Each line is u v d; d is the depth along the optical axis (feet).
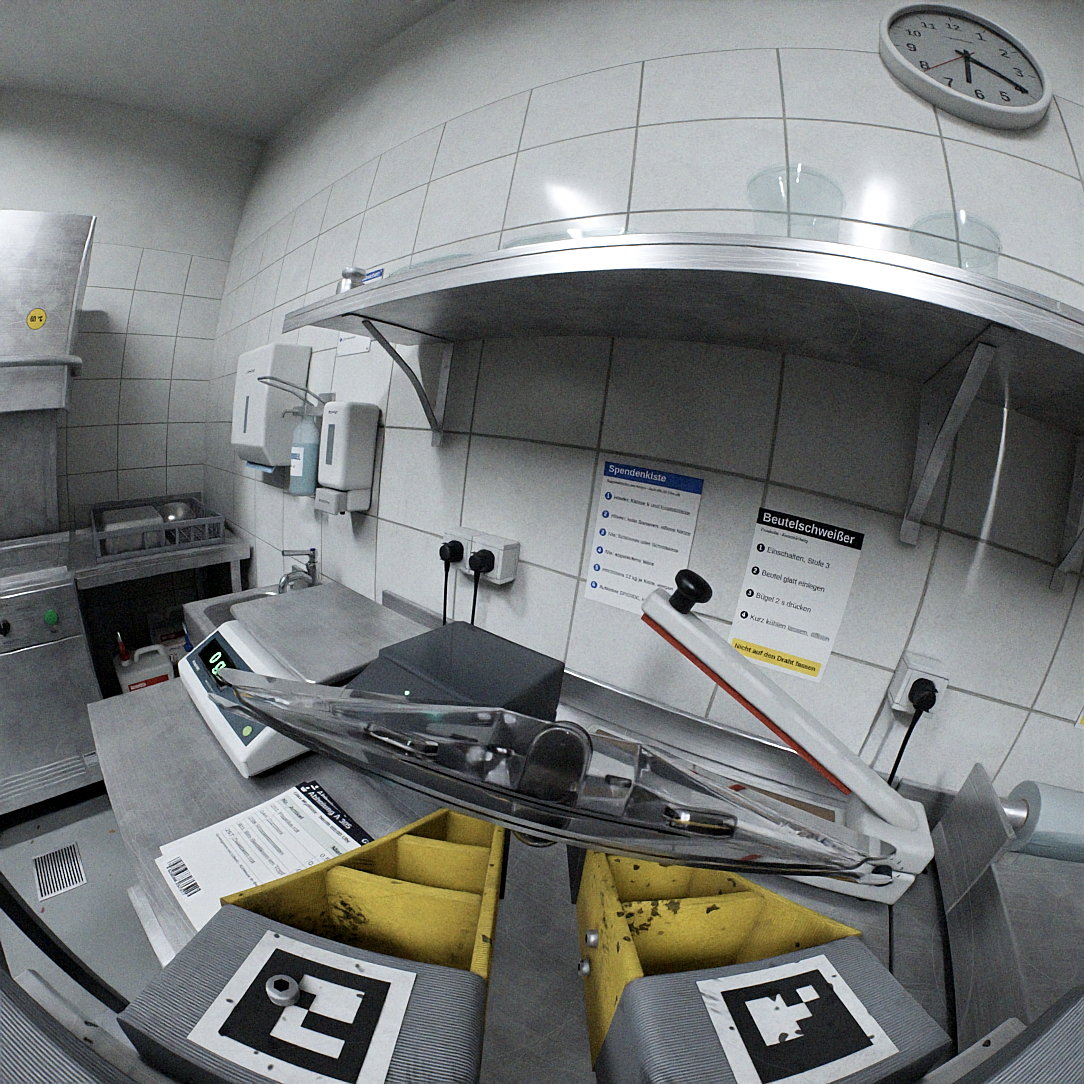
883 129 0.989
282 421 3.336
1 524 2.612
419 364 2.670
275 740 1.369
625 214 1.804
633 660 2.193
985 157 0.742
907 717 1.474
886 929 0.857
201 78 2.145
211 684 1.543
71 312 1.923
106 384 3.731
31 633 2.178
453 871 0.204
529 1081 0.531
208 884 0.832
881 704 1.544
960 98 0.616
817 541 1.638
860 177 1.155
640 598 2.116
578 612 2.322
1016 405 0.947
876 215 1.181
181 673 1.634
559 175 1.930
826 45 0.918
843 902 1.022
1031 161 0.588
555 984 0.822
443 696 1.433
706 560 1.929
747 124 1.340
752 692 1.267
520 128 1.977
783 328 1.245
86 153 1.916
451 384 2.549
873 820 1.058
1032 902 0.499
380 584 3.179
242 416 3.442
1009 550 1.152
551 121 1.863
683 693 2.072
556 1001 0.769
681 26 1.260
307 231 3.333
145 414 4.402
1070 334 0.396
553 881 1.198
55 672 2.422
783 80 1.142
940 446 1.078
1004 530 1.158
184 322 4.445
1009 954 0.404
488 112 2.063
